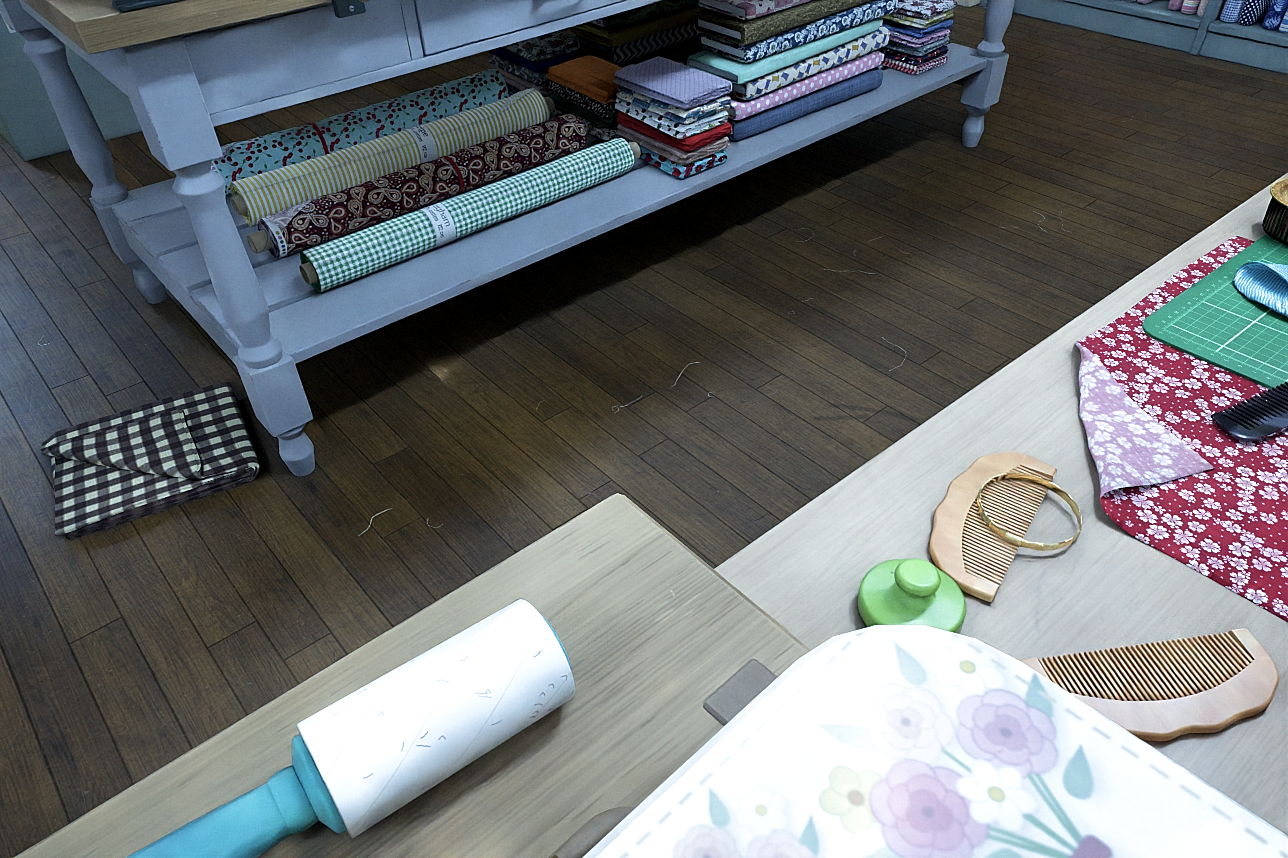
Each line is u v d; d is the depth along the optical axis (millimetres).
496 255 1934
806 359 2079
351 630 1540
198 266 1928
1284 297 770
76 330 2246
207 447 1851
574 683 391
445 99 2384
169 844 337
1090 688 498
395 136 2179
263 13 1316
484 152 2127
